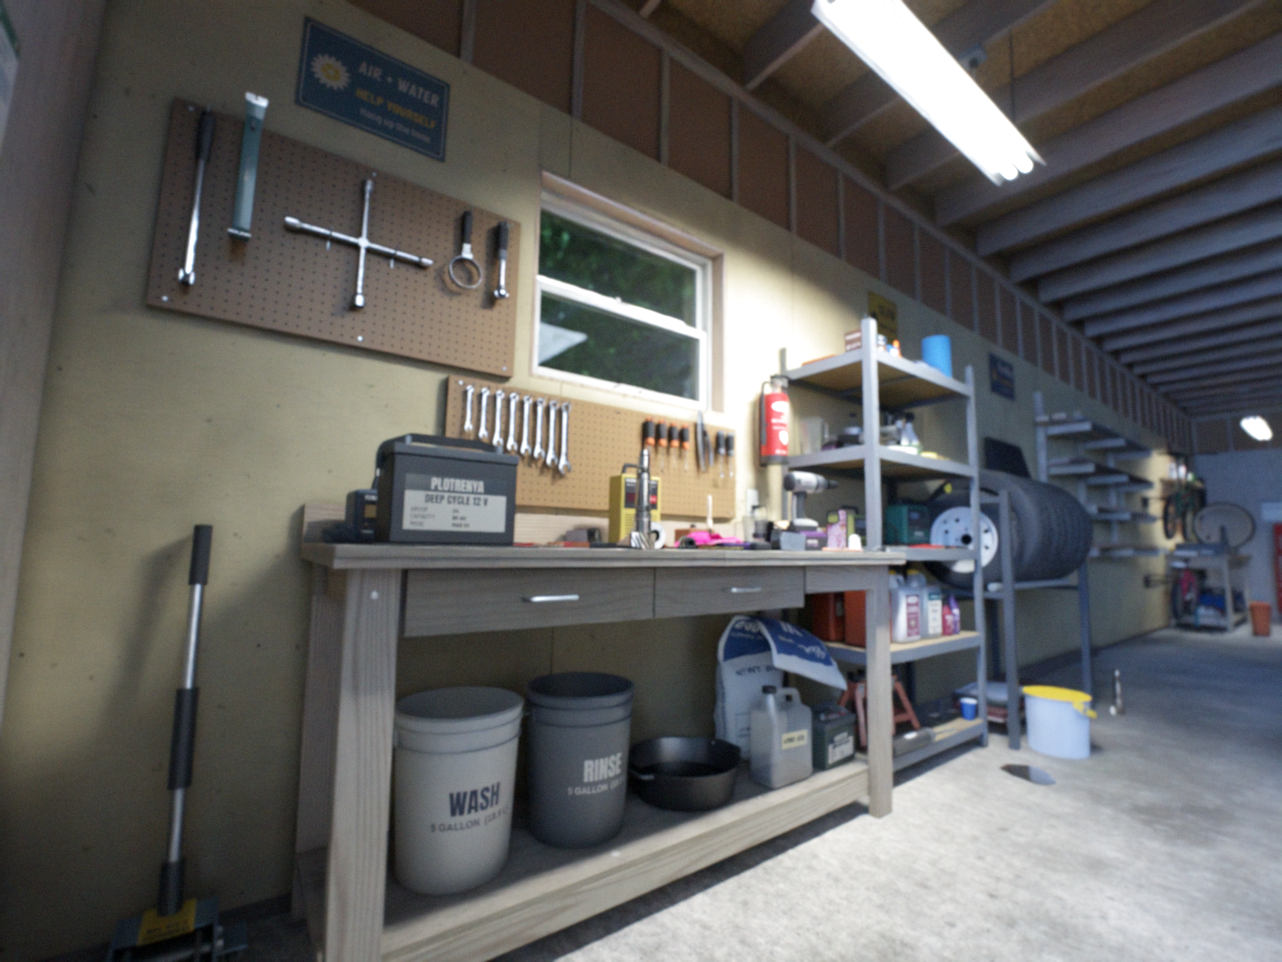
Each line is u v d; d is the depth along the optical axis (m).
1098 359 5.756
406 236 1.592
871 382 2.196
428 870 1.169
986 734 2.571
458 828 1.182
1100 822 1.842
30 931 1.064
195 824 1.235
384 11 1.637
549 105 1.940
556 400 1.845
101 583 1.174
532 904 1.167
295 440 1.413
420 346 1.594
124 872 1.157
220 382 1.327
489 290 1.732
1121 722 2.945
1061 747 2.438
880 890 1.470
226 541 1.312
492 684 1.671
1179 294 4.910
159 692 1.217
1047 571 2.965
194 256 1.268
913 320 3.377
